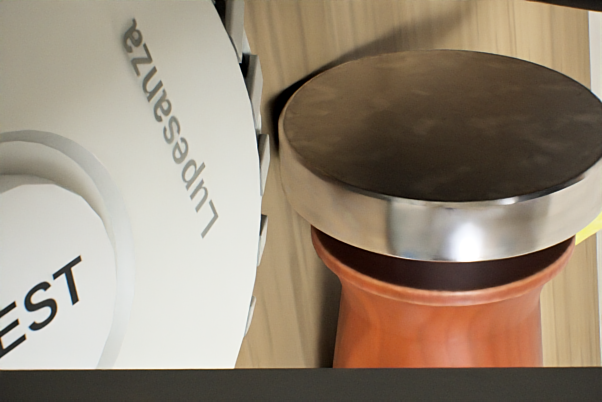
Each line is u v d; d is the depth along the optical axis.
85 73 0.161
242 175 0.190
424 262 0.250
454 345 0.255
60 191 0.158
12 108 0.153
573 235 0.258
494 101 0.258
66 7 0.158
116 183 0.168
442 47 0.305
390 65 0.271
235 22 0.187
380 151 0.243
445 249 0.232
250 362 0.272
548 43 0.344
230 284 0.192
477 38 0.316
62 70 0.158
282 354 0.280
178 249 0.181
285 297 0.277
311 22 0.266
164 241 0.178
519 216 0.231
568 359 0.391
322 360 0.292
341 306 0.270
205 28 0.178
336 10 0.271
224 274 0.191
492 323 0.254
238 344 0.197
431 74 0.268
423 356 0.256
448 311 0.247
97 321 0.167
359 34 0.279
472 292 0.243
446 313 0.248
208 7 0.178
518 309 0.255
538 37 0.340
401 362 0.258
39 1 0.154
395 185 0.233
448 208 0.228
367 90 0.262
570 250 0.255
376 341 0.260
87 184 0.167
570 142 0.245
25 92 0.154
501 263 0.250
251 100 0.189
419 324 0.252
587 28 0.360
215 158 0.184
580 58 0.360
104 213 0.170
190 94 0.178
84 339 0.166
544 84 0.264
